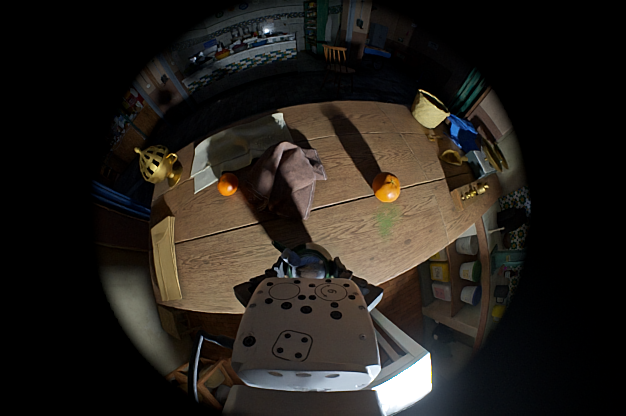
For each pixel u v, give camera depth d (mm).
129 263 472
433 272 901
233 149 324
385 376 142
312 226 266
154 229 248
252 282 133
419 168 303
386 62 2780
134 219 586
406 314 896
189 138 1574
